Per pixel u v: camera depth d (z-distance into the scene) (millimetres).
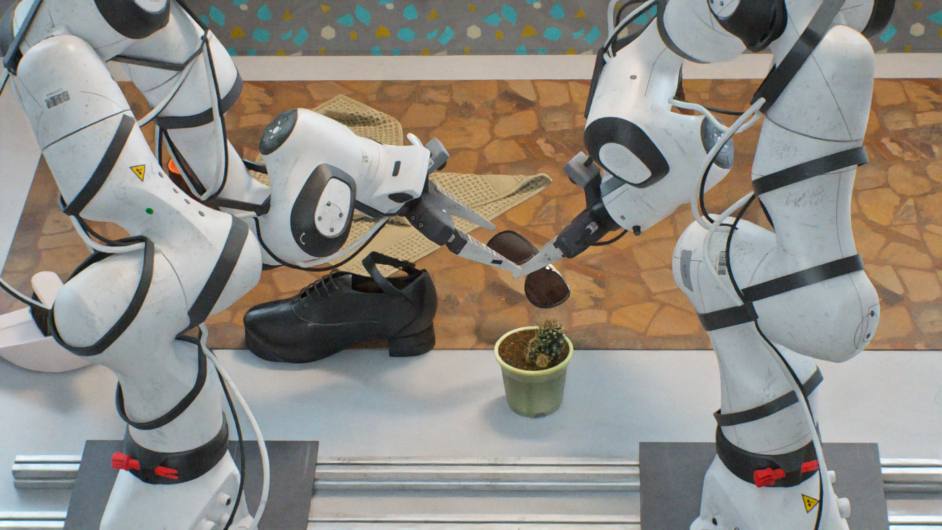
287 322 3404
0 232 3710
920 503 3153
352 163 3196
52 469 3213
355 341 3419
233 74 3095
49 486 3227
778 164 2800
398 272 3590
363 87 4006
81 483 3179
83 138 2871
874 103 3919
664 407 3326
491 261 3308
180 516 2998
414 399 3356
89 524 3114
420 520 3112
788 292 2816
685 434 3279
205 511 3024
